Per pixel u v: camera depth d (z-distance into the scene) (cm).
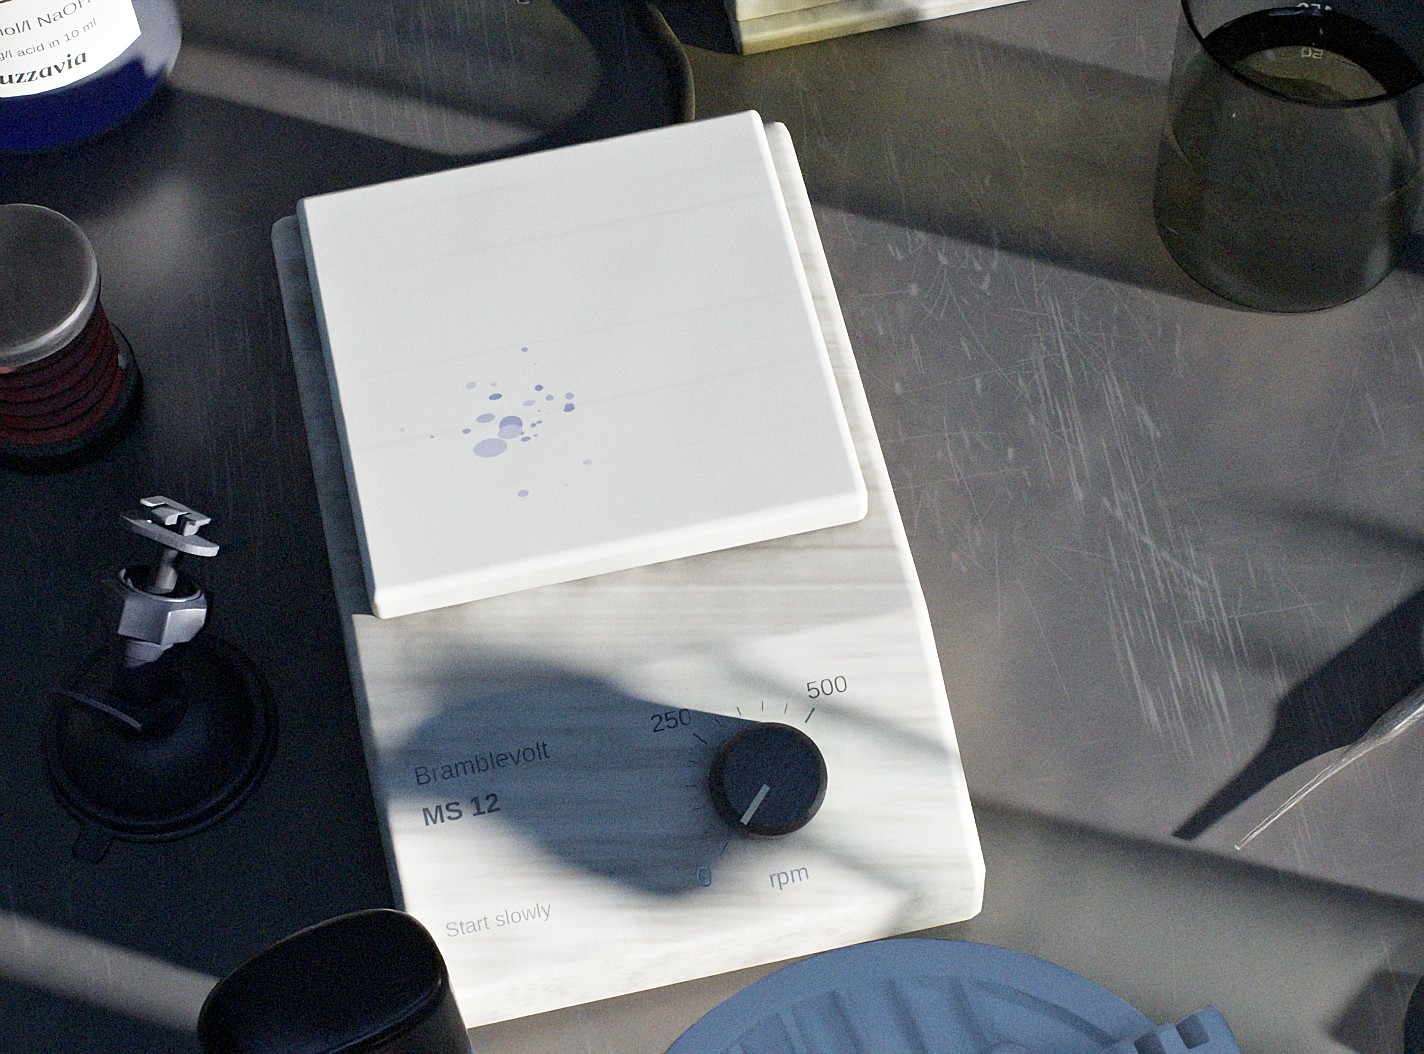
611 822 73.0
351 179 87.9
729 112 88.5
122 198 87.8
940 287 85.3
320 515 82.4
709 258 77.8
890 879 73.1
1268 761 77.8
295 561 81.7
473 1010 73.3
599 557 73.9
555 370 76.3
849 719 73.6
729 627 73.9
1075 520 81.5
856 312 85.0
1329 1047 74.0
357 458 75.2
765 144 79.6
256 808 78.2
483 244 78.2
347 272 78.0
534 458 75.1
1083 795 77.5
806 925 73.2
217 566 81.8
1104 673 79.2
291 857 77.5
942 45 89.4
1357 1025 74.3
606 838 72.9
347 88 89.5
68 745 78.1
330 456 76.7
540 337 76.8
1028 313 84.7
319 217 78.9
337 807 78.1
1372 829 76.8
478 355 76.6
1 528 82.6
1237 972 75.1
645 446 75.1
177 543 74.6
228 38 90.6
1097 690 79.0
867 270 85.7
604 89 89.1
